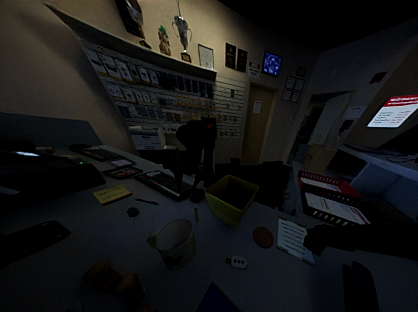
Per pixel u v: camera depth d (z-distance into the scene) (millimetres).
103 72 1641
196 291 296
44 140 988
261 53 2244
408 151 827
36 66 1462
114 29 1635
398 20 2065
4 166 506
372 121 3020
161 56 1672
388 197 779
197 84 2122
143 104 2019
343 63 2482
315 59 2662
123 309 271
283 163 3990
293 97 2925
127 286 255
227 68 2171
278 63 2377
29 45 1430
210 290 291
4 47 1363
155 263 341
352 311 295
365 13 1901
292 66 2557
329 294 324
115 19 1610
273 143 3483
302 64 2612
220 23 1886
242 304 285
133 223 448
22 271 333
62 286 305
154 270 327
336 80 2596
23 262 348
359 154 867
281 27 2082
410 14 2004
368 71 2344
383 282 372
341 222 514
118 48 1635
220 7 1822
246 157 3560
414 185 690
